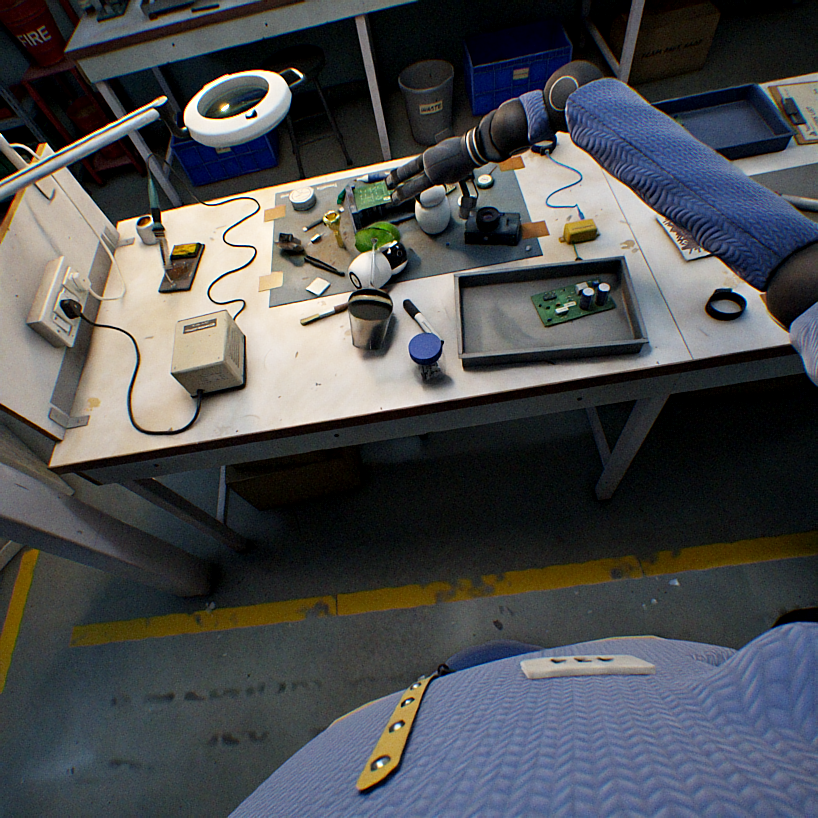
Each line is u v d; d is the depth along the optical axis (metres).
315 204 1.248
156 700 1.511
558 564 1.507
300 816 0.204
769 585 1.384
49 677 1.600
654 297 0.946
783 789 0.113
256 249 1.201
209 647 1.561
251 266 1.180
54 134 2.823
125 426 1.012
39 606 1.725
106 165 2.872
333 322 1.051
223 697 1.484
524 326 0.959
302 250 1.173
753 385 1.606
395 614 1.517
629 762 0.138
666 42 2.400
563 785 0.131
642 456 1.622
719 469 1.560
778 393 1.645
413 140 2.648
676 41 2.402
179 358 0.951
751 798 0.110
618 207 1.074
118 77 2.753
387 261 1.024
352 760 0.251
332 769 0.257
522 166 1.188
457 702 0.260
